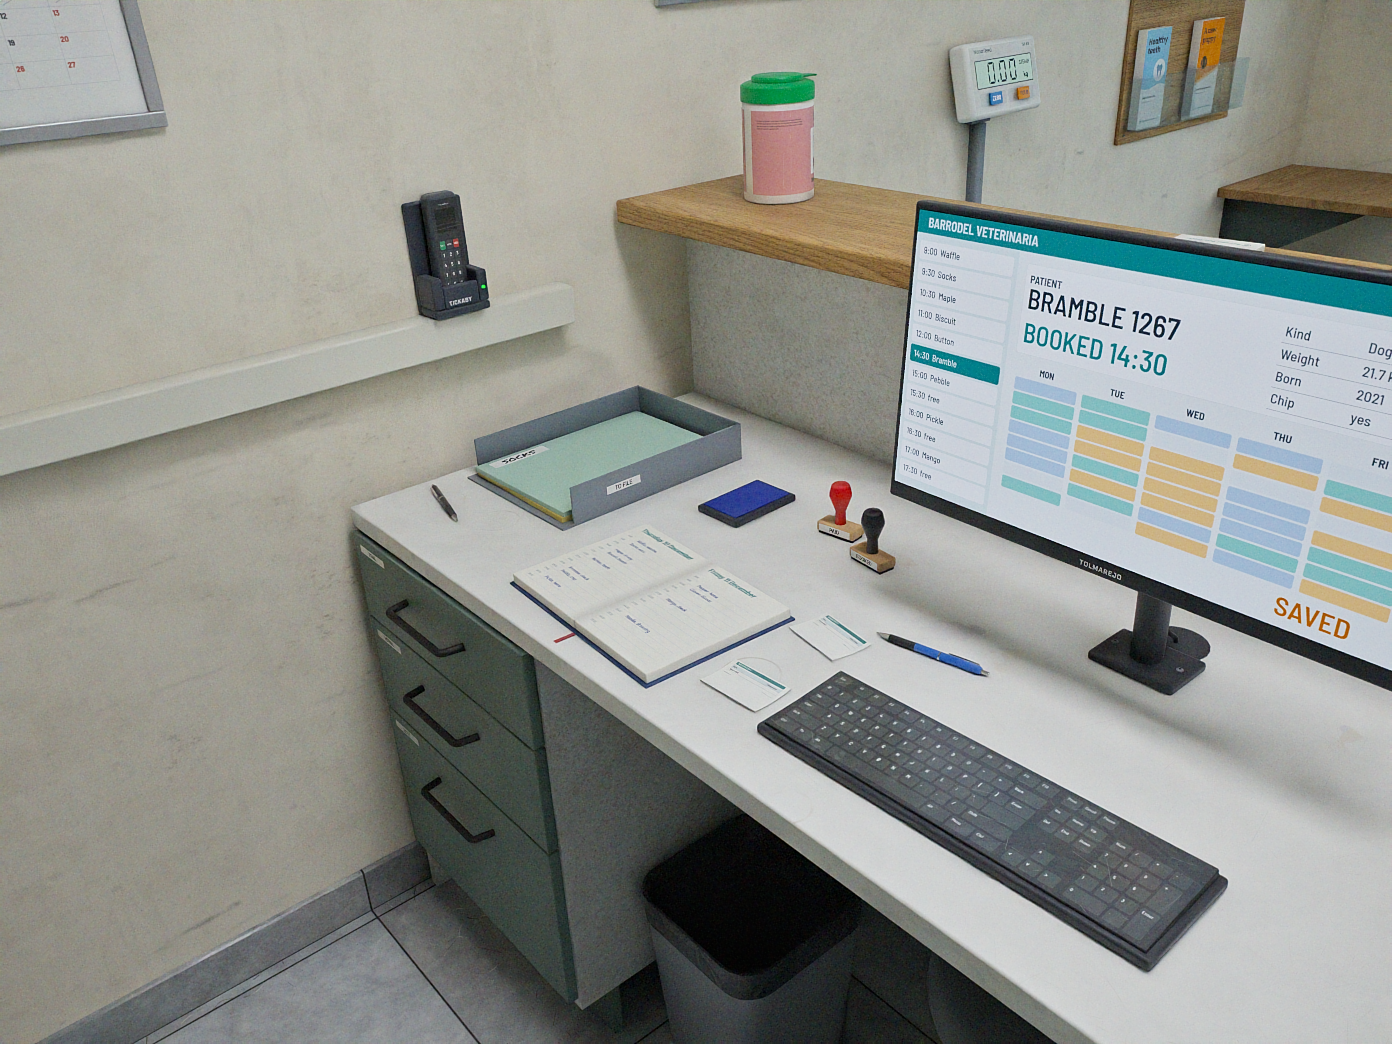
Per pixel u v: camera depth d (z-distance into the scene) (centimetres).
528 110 172.7
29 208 135.9
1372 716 117.0
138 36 136.5
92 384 146.1
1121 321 104.6
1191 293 99.1
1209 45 278.6
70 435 142.1
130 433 146.5
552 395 191.8
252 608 169.4
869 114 218.5
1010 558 148.9
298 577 172.6
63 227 138.7
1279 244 308.2
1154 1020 86.3
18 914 161.8
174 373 152.0
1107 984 89.3
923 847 103.2
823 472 175.1
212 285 151.5
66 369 143.7
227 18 142.9
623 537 155.6
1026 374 113.7
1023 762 112.9
